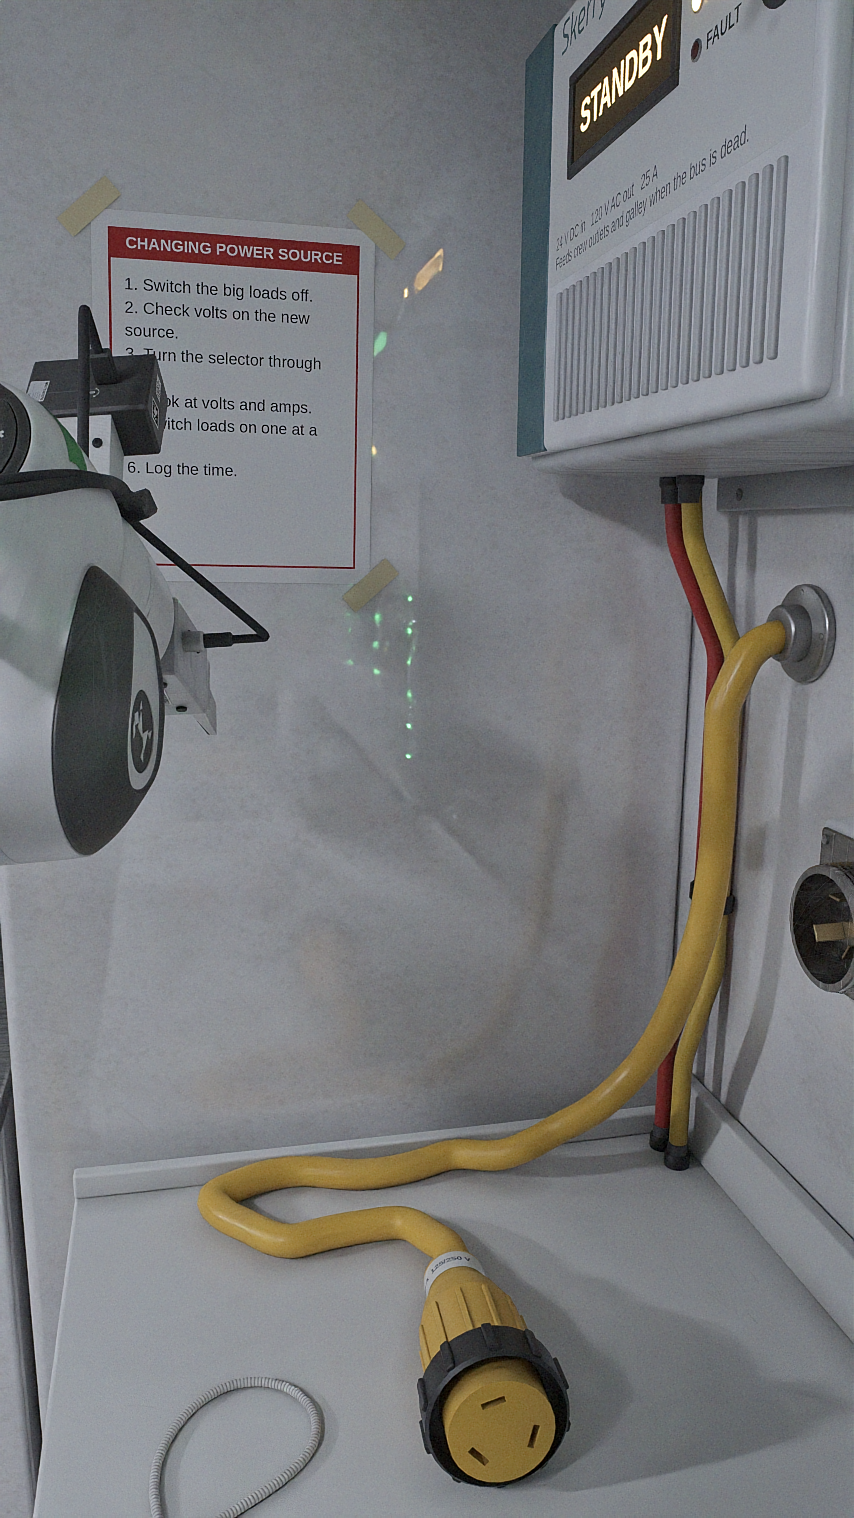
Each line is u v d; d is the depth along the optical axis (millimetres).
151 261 819
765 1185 856
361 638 912
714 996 935
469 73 846
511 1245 852
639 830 1003
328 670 910
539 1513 611
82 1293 788
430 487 901
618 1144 999
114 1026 926
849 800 761
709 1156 949
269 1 804
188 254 824
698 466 746
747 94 494
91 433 558
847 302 452
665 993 854
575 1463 646
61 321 814
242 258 834
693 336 553
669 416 591
